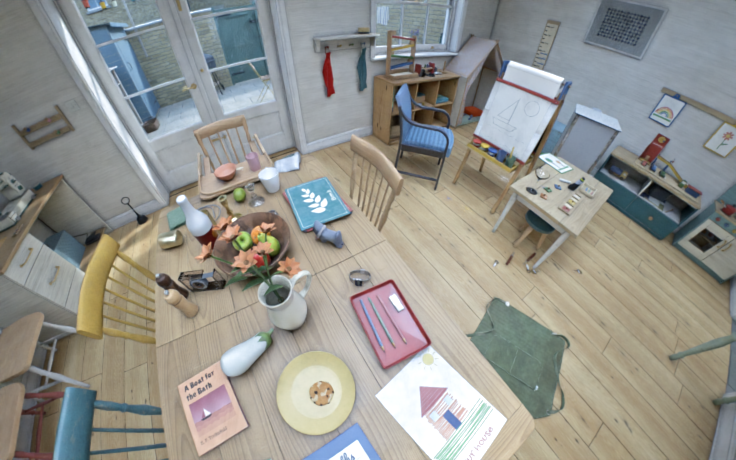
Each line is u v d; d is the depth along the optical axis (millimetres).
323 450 452
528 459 836
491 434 454
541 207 1342
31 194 1188
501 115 1656
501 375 1132
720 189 1277
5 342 774
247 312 698
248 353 560
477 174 2406
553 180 1542
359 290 748
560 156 1936
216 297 731
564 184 1511
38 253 1040
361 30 1937
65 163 1409
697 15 983
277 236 867
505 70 1536
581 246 1708
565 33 2011
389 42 2096
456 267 1640
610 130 1498
